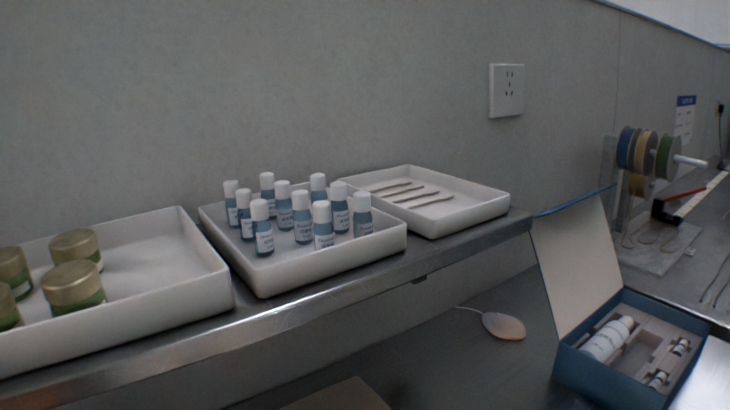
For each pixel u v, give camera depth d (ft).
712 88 5.000
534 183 2.504
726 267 2.460
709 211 3.489
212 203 1.311
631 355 1.726
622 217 3.031
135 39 1.105
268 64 1.380
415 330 2.129
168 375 1.451
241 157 1.417
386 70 1.664
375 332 2.034
